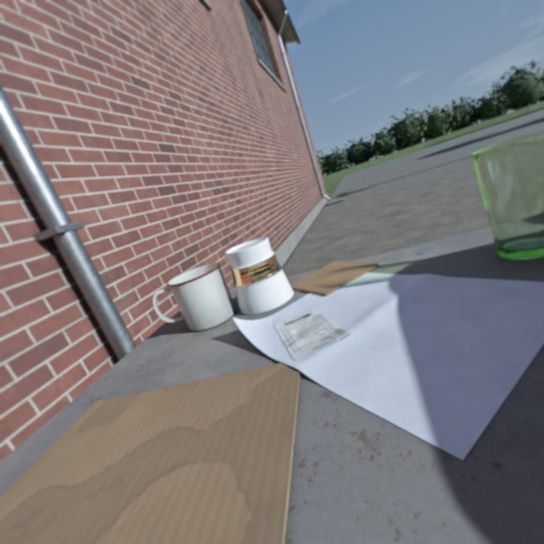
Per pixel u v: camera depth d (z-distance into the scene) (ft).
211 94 9.749
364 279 1.416
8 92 3.699
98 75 5.201
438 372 0.709
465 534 0.413
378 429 0.617
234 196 9.581
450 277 1.148
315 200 26.246
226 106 10.798
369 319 1.028
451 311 0.931
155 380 1.140
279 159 16.794
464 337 0.797
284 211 15.146
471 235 1.512
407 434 0.585
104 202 4.687
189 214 6.880
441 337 0.828
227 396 0.875
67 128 4.370
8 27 3.891
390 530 0.445
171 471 0.675
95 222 4.446
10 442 2.932
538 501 0.421
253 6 21.481
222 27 12.530
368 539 0.444
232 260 1.435
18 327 3.220
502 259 1.154
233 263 1.442
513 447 0.499
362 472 0.543
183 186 6.916
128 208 5.136
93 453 0.823
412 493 0.483
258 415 0.755
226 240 8.332
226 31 12.935
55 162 4.069
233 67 12.681
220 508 0.552
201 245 7.054
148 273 5.223
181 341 1.430
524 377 0.621
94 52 5.239
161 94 6.945
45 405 3.287
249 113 13.334
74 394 3.599
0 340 3.047
